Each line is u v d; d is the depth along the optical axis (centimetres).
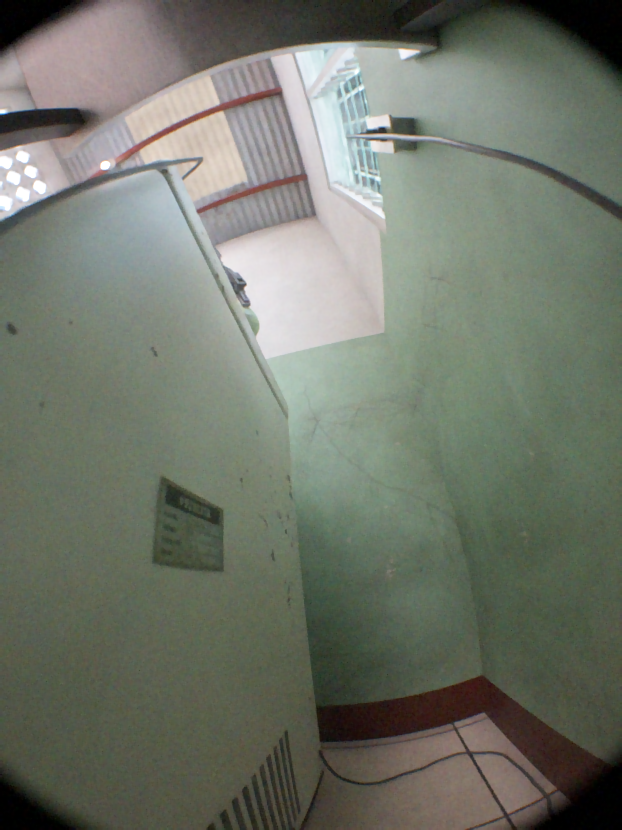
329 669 42.0
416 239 41.8
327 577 54.9
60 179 105.8
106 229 11.3
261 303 123.8
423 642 40.8
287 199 185.7
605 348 11.3
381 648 42.5
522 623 23.0
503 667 24.4
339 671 41.3
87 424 10.0
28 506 6.0
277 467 42.3
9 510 5.1
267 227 206.5
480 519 40.9
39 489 6.7
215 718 9.6
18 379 6.3
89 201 9.4
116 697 5.3
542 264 15.7
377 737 28.4
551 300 16.4
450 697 30.4
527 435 25.4
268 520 32.3
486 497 38.2
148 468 13.9
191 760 5.5
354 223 83.8
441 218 30.2
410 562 52.1
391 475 64.8
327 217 142.1
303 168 162.8
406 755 19.7
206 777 5.0
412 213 38.5
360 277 106.6
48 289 7.7
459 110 12.7
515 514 28.9
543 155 8.2
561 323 16.0
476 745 15.0
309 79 52.4
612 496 11.5
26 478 6.2
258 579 24.5
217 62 9.1
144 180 14.8
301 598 37.3
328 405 81.1
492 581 34.9
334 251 141.6
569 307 14.3
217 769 6.1
